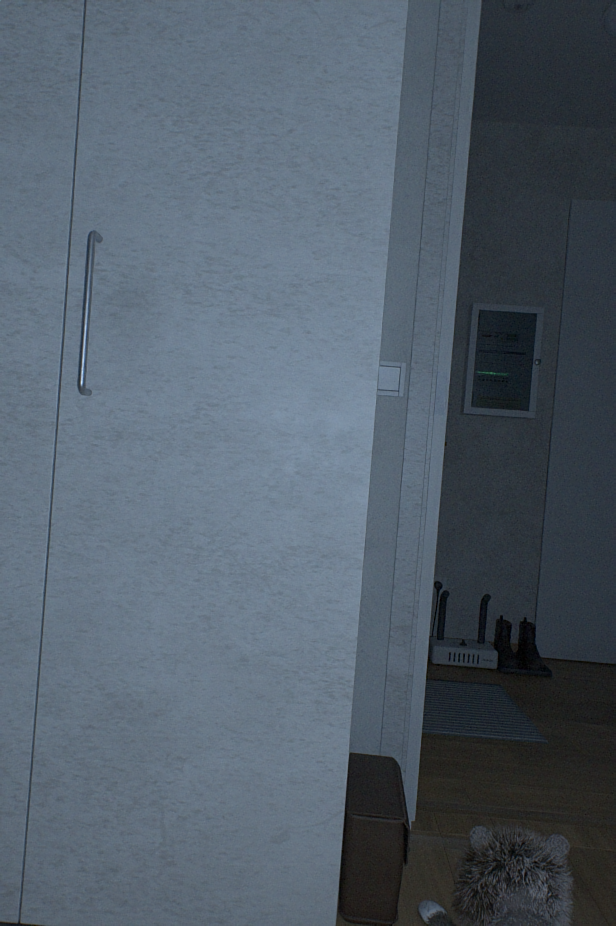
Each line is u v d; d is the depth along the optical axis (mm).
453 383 3418
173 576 1155
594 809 1915
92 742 1164
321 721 1151
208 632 1155
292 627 1150
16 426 1160
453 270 1708
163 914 1164
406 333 1714
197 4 1141
